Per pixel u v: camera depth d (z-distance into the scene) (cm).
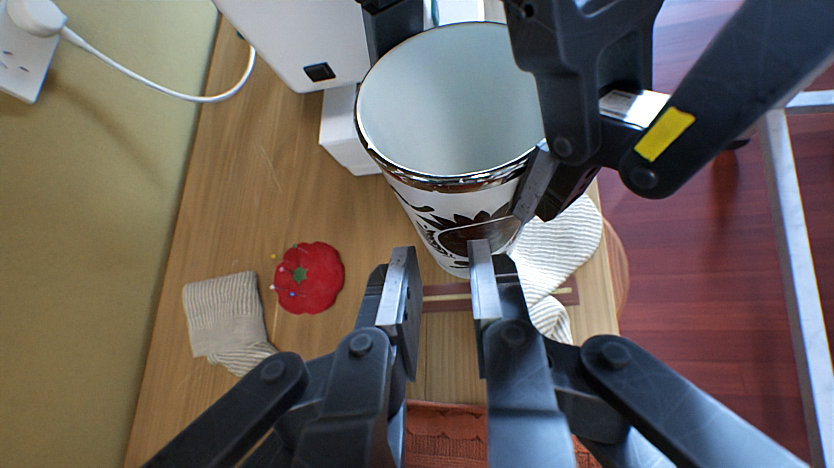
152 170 49.8
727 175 101.4
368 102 12.9
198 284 42.4
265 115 52.1
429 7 23.5
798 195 77.6
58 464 37.7
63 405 38.5
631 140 7.6
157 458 6.4
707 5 117.3
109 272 43.7
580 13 6.4
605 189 109.2
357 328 9.2
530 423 5.5
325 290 38.1
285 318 41.9
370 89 12.9
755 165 100.3
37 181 37.7
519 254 36.1
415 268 11.5
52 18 37.2
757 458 5.1
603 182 109.9
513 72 13.9
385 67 13.3
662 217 102.8
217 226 48.5
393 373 8.1
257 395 7.2
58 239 39.0
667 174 6.8
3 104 35.5
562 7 6.2
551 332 32.1
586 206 35.9
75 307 40.1
